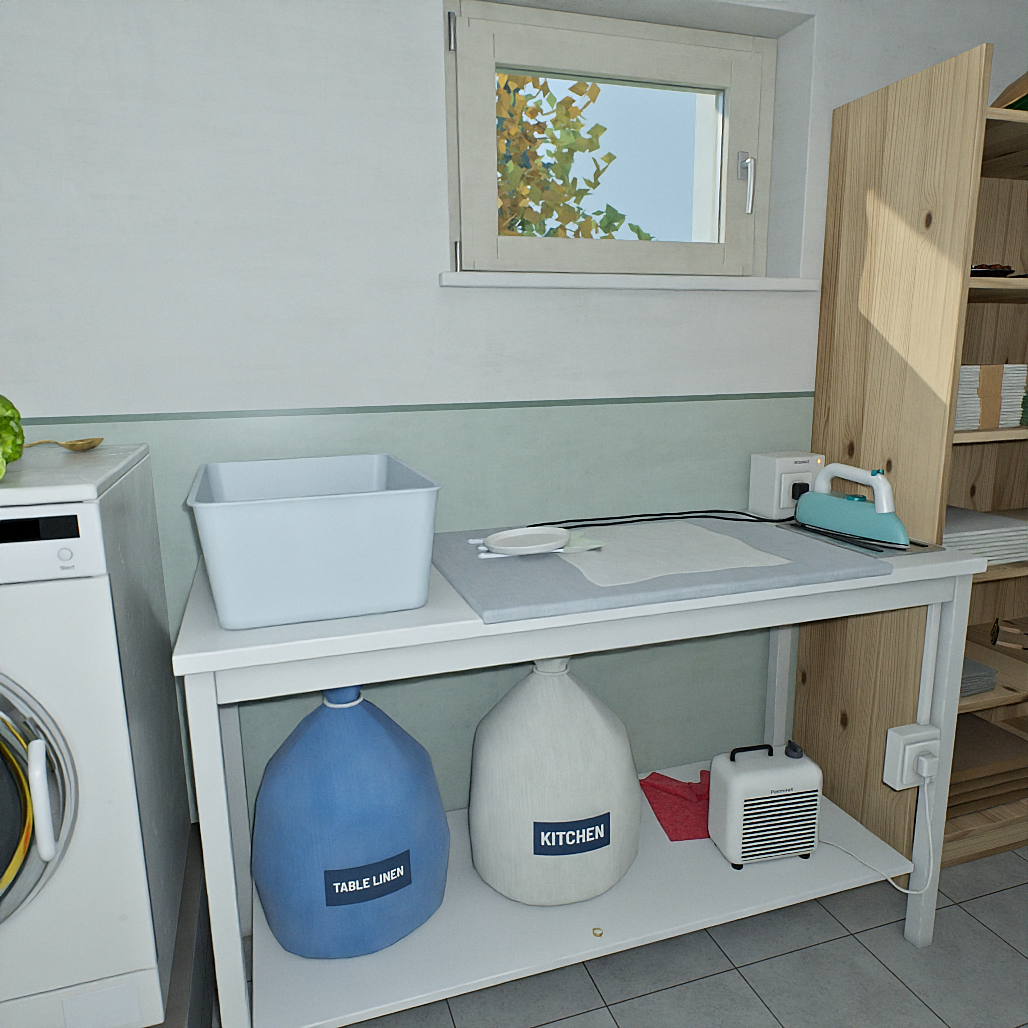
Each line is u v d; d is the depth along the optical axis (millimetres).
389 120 1568
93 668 1046
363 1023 1510
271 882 1378
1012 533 1791
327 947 1377
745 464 1987
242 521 1100
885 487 1559
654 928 1487
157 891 1209
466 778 1910
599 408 1831
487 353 1723
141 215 1465
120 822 1096
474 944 1453
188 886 1507
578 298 1764
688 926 1497
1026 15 1992
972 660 1920
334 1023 1295
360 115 1549
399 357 1664
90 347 1480
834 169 1876
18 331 1439
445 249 1651
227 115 1477
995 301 2034
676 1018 1510
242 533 1105
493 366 1733
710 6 1758
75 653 1035
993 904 1807
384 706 1806
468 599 1256
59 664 1032
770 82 1956
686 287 1799
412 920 1440
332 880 1336
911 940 1687
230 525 1096
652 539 1625
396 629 1146
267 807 1375
